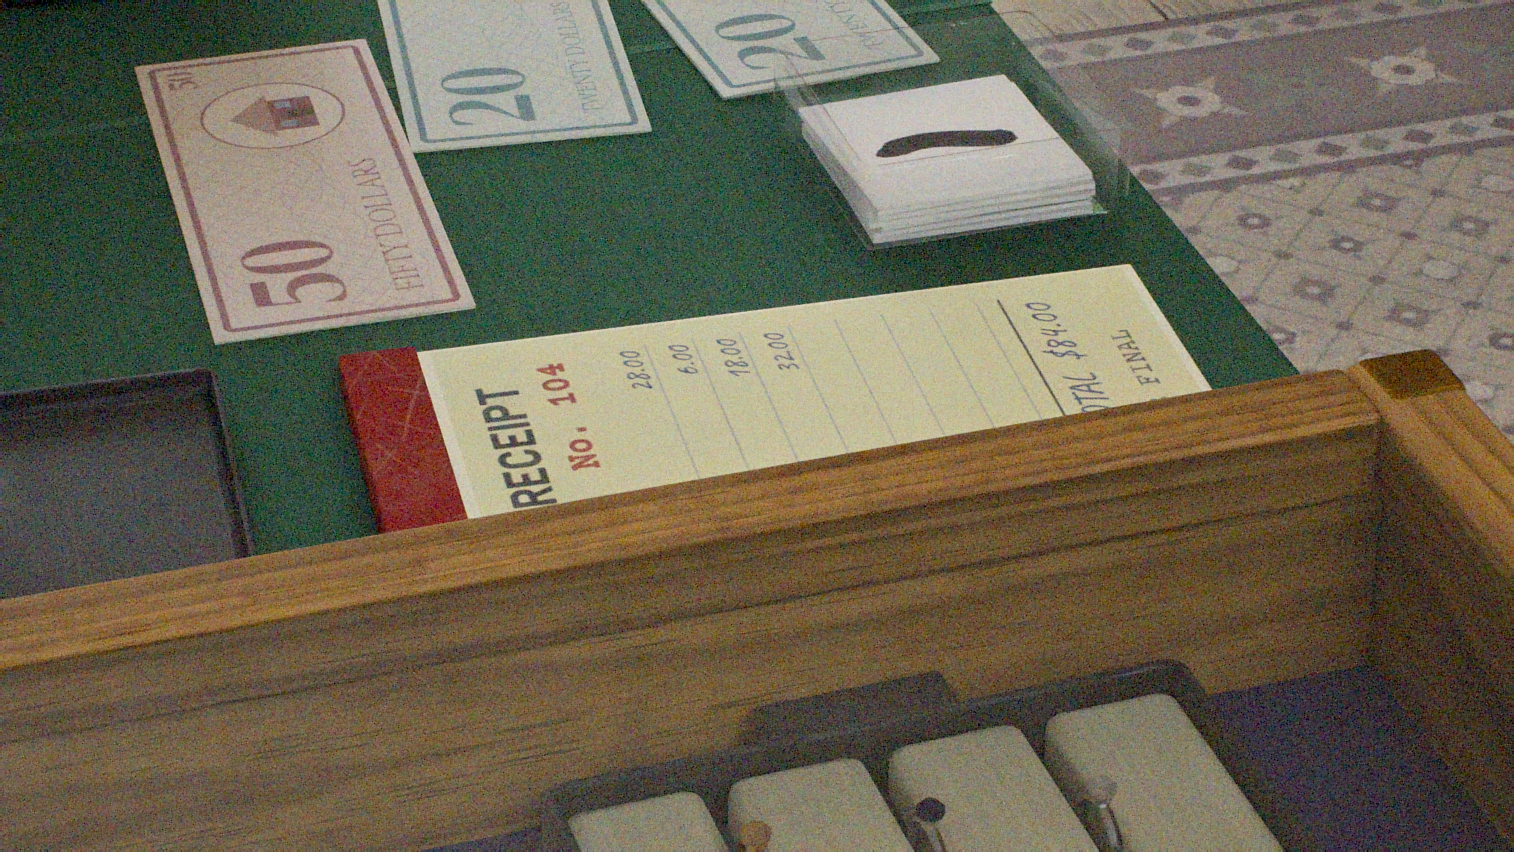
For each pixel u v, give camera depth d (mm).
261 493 845
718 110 1006
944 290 904
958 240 944
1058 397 862
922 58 1030
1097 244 942
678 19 1050
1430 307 2358
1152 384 867
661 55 1035
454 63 1029
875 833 691
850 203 949
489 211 958
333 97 1011
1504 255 2415
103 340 903
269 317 910
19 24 1053
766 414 856
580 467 837
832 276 929
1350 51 2670
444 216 956
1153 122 2576
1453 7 2732
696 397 862
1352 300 2366
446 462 836
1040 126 969
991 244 943
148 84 1018
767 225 951
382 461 837
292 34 1047
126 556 818
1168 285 924
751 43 1037
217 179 971
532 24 1049
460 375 871
